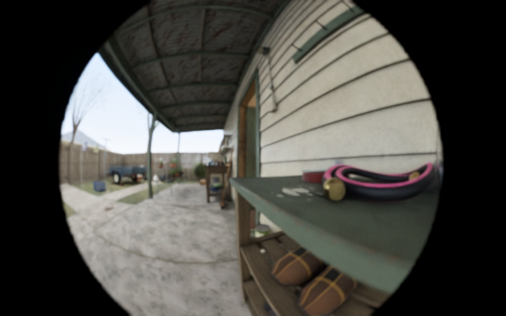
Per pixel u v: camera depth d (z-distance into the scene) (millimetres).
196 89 2040
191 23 413
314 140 468
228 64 1476
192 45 832
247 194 167
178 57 891
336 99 318
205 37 755
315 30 225
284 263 180
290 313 58
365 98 192
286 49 524
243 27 687
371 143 209
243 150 2016
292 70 528
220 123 4394
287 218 75
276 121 771
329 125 382
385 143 157
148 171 1962
